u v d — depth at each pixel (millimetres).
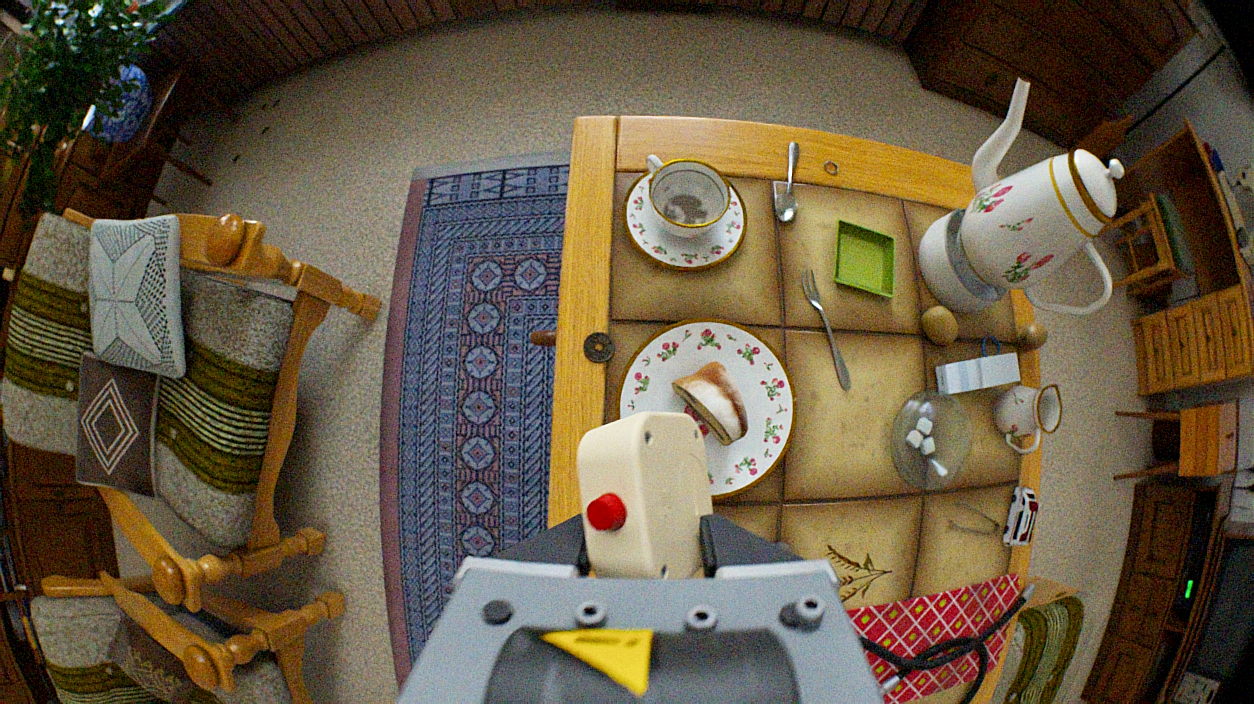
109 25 400
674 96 1148
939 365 445
